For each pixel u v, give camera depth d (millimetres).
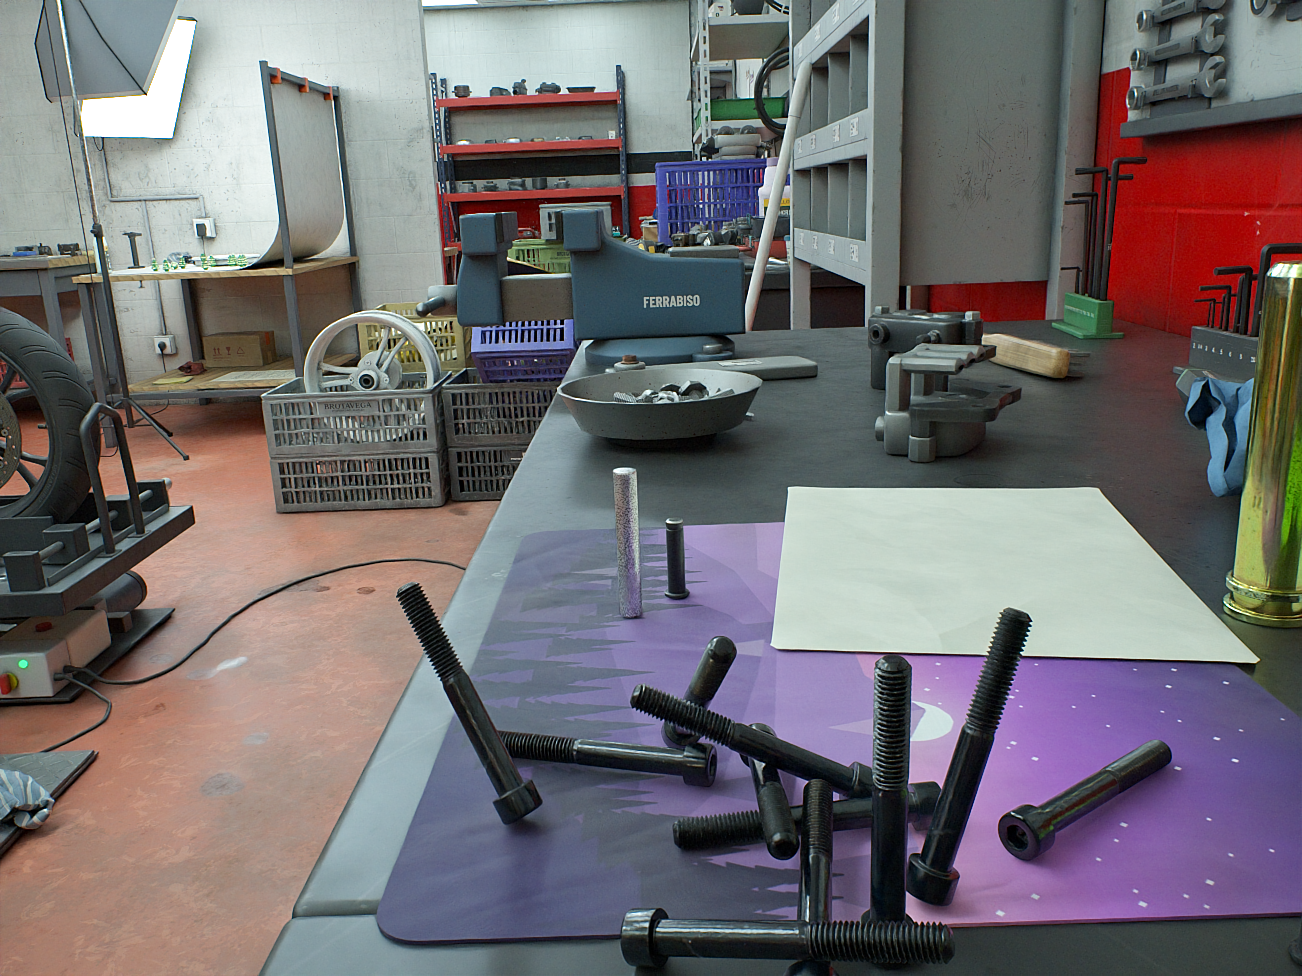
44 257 5376
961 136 1459
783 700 371
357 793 325
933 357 698
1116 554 500
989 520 558
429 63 9855
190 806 1929
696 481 668
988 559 500
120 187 5796
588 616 454
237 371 5428
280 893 1671
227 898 1664
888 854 237
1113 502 589
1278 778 311
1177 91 1131
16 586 2233
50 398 2381
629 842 293
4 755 2094
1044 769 321
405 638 2646
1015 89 1443
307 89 5112
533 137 10025
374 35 5592
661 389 810
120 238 5867
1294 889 262
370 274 5916
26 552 2226
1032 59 1433
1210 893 262
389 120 5703
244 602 2938
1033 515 563
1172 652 392
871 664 397
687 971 245
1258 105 992
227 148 5742
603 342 1170
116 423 2523
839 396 927
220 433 5250
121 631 2617
